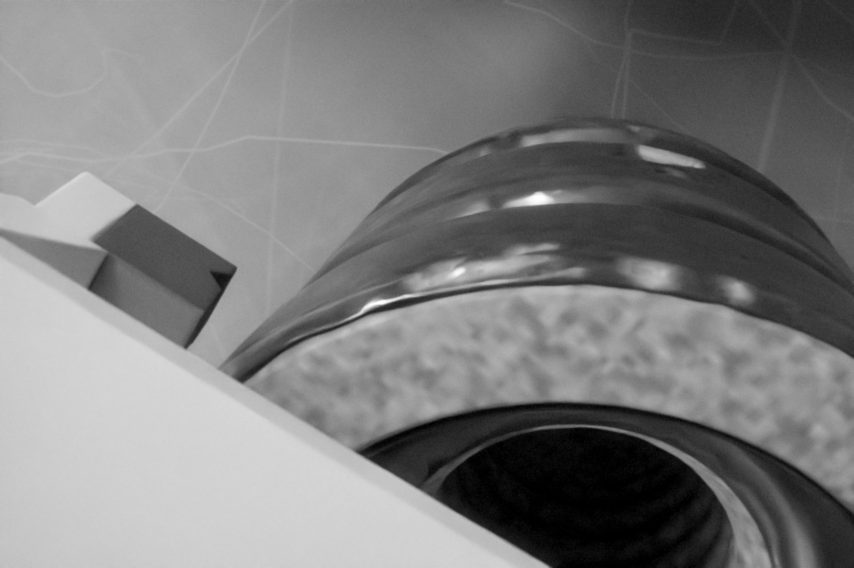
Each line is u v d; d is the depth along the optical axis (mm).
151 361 78
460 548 79
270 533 70
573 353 100
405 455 125
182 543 65
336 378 102
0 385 67
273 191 190
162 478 69
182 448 72
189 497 68
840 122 181
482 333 100
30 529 59
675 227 112
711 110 182
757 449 103
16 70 187
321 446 82
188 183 190
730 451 123
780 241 127
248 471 74
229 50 184
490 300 99
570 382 101
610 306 98
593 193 127
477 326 100
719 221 127
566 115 184
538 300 99
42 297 77
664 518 164
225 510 69
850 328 100
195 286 121
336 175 188
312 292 114
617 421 123
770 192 153
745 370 99
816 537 123
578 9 179
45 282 79
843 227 185
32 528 59
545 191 128
